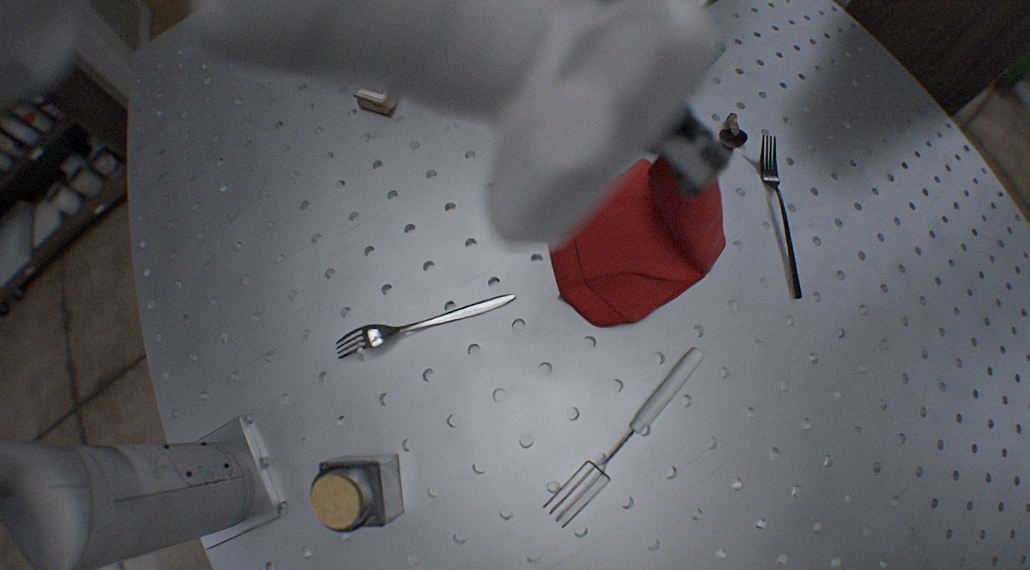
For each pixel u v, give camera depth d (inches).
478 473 14.29
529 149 4.57
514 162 4.71
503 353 15.67
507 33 4.03
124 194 58.15
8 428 43.35
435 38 3.82
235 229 17.76
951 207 17.52
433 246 17.18
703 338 15.66
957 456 13.17
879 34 27.37
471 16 3.74
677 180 7.27
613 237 16.21
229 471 12.44
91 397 46.03
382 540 13.34
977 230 17.01
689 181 6.99
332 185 18.34
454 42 3.88
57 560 5.59
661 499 13.69
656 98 3.65
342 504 10.87
